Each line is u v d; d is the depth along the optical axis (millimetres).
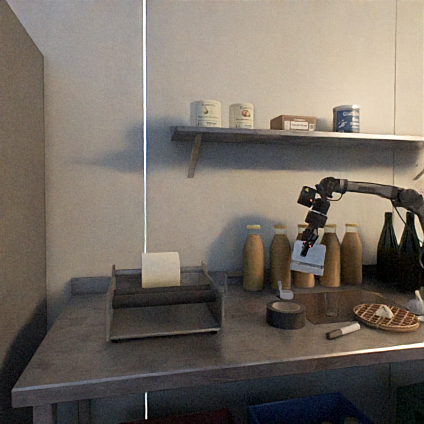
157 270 1061
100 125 1298
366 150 1544
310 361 793
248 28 1410
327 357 802
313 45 1474
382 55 1547
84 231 1296
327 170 1505
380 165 1562
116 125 1310
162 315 1003
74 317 1039
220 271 1396
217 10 1380
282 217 1467
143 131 1332
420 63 1591
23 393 663
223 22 1387
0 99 844
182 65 1357
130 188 1328
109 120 1304
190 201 1380
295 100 1464
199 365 752
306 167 1484
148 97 1332
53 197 1270
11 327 911
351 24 1510
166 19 1338
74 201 1286
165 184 1356
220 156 1401
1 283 845
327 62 1490
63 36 1261
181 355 798
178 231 1373
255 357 789
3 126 862
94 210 1302
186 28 1356
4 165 868
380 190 1227
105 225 1312
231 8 1392
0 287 838
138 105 1325
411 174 1598
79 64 1275
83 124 1285
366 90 1535
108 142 1306
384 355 835
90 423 1270
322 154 1498
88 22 1278
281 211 1465
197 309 1054
